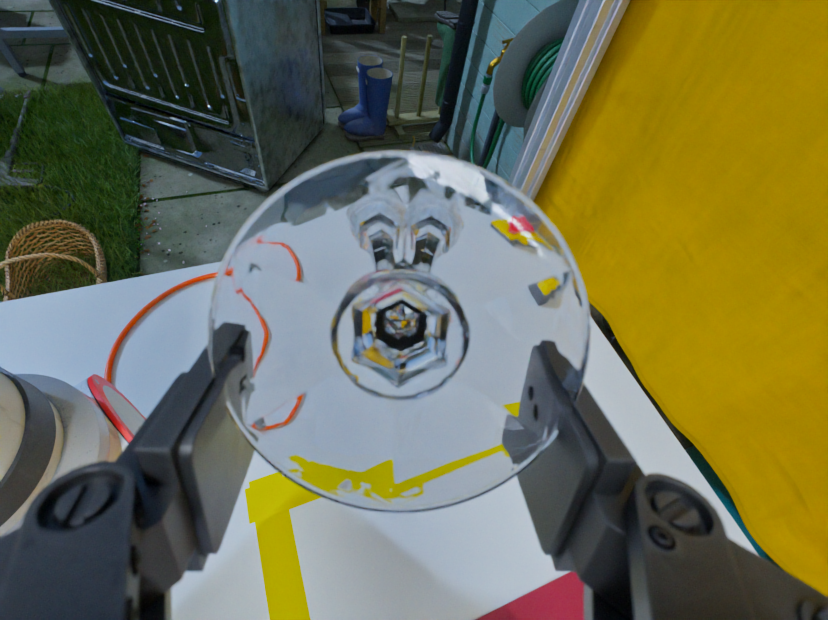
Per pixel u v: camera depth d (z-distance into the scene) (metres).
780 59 0.355
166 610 0.062
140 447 0.059
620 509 0.066
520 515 0.463
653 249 0.526
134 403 0.485
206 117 1.586
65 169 1.727
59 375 0.493
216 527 0.074
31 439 0.193
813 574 0.434
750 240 0.413
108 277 1.494
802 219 0.368
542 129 0.588
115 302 0.558
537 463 0.086
